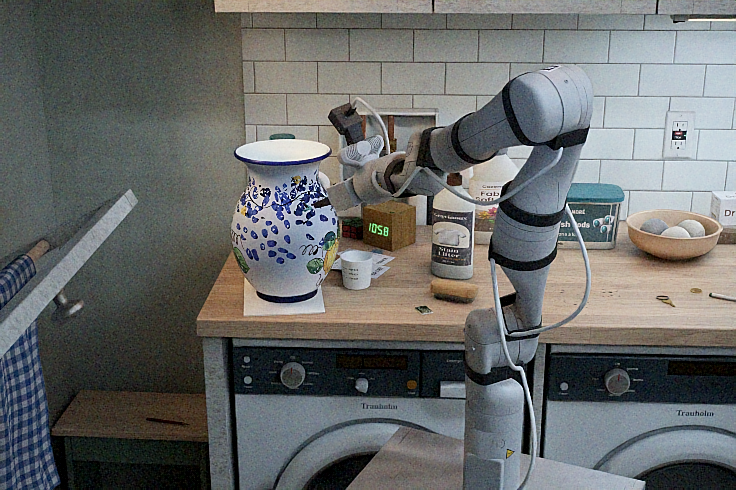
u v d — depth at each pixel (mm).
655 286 2152
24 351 1118
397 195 1614
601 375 2068
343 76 2479
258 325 1991
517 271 1475
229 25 2460
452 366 2077
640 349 2049
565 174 1398
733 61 2424
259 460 2177
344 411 2129
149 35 2477
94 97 2534
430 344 2067
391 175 1642
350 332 1987
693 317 1999
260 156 2069
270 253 1975
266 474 2187
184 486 2890
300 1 2109
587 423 2111
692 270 2240
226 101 2521
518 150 2519
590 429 2116
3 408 1053
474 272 2229
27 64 2439
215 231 2634
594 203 2324
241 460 2179
